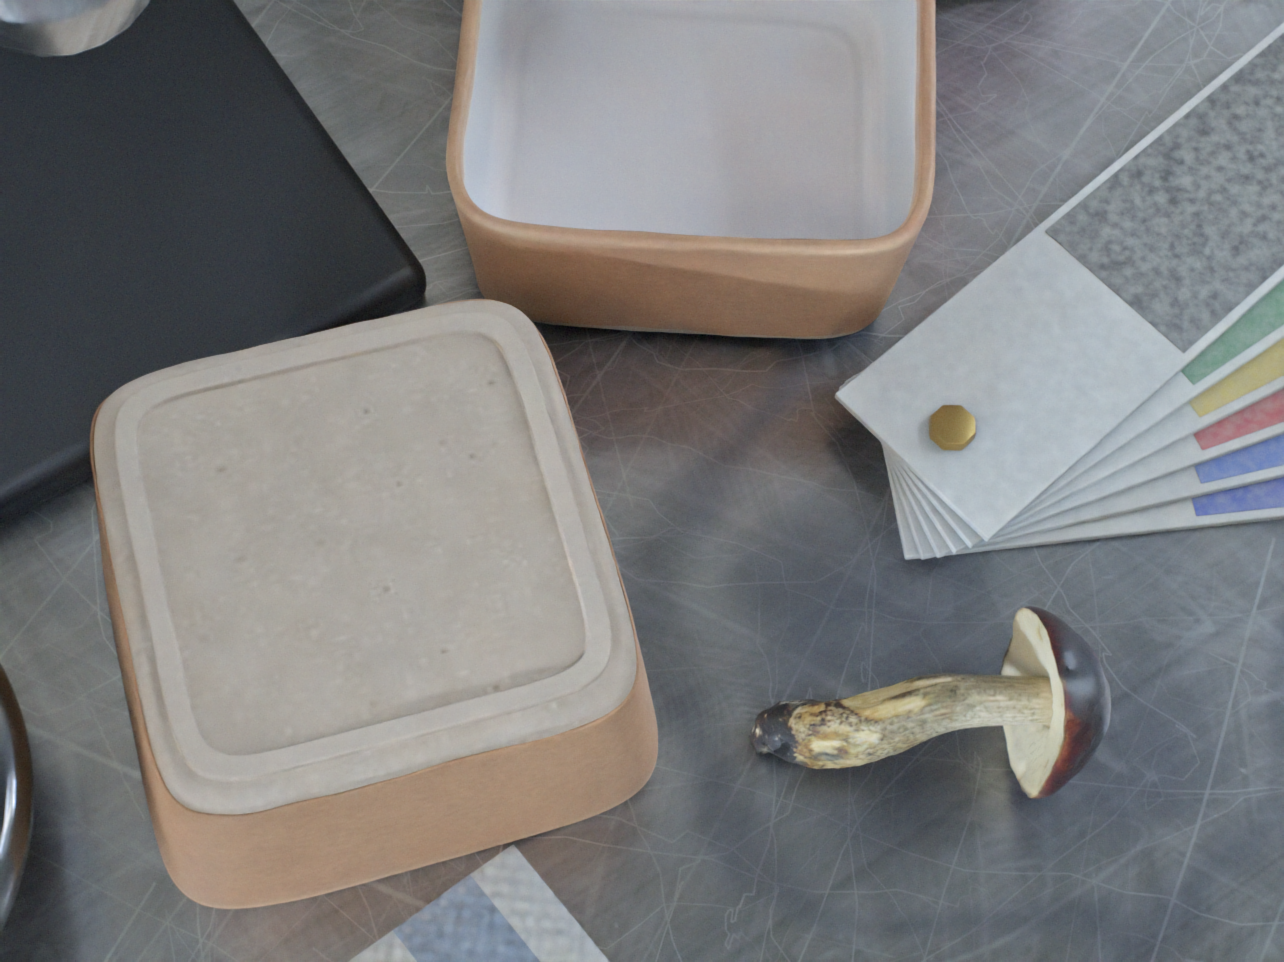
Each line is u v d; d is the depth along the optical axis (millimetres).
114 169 489
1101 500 472
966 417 466
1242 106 508
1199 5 537
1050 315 481
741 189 500
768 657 457
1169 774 449
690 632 459
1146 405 475
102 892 430
